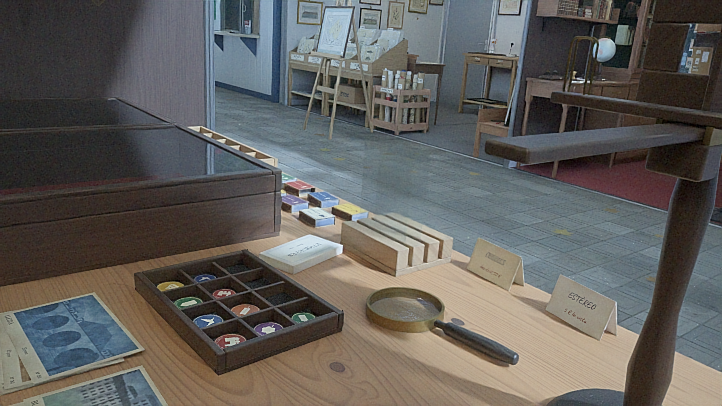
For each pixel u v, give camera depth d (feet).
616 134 0.937
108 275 2.182
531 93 16.164
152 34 4.688
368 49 22.006
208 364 1.654
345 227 2.589
